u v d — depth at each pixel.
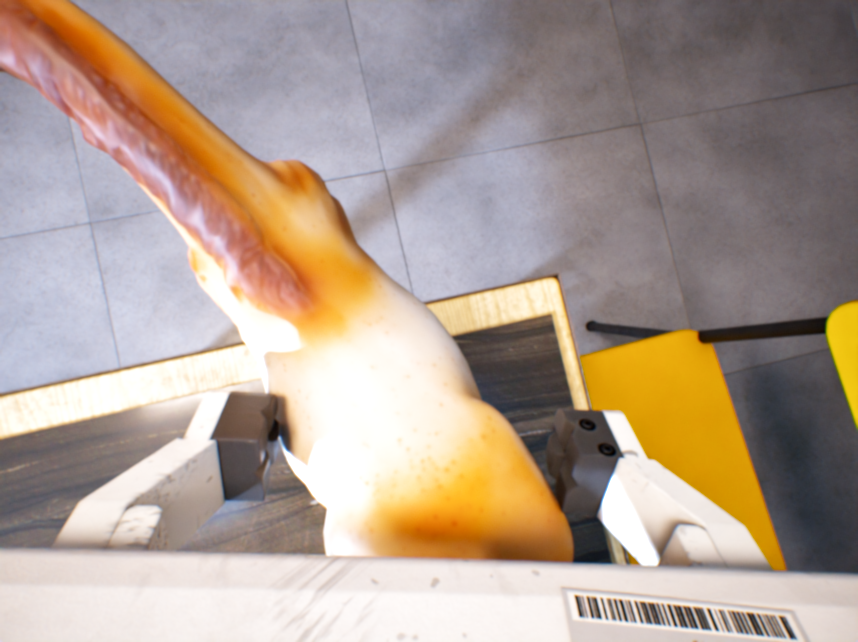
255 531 0.403
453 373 0.124
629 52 1.284
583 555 0.432
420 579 0.077
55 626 0.068
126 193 1.121
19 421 0.391
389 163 1.193
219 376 0.410
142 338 1.103
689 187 1.277
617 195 1.253
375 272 0.133
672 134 1.281
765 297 1.280
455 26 1.236
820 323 0.614
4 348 1.071
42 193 1.101
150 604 0.071
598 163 1.253
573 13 1.274
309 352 0.119
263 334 0.121
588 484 0.118
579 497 0.121
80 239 1.104
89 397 0.398
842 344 0.584
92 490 0.392
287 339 0.119
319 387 0.119
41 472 0.389
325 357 0.118
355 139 1.188
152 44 1.150
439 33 1.230
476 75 1.233
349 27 1.205
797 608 0.079
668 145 1.278
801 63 1.337
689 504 0.104
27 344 1.077
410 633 0.071
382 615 0.072
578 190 1.242
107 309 1.101
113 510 0.091
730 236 1.280
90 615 0.069
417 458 0.111
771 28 1.334
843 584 0.084
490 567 0.080
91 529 0.088
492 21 1.248
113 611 0.070
